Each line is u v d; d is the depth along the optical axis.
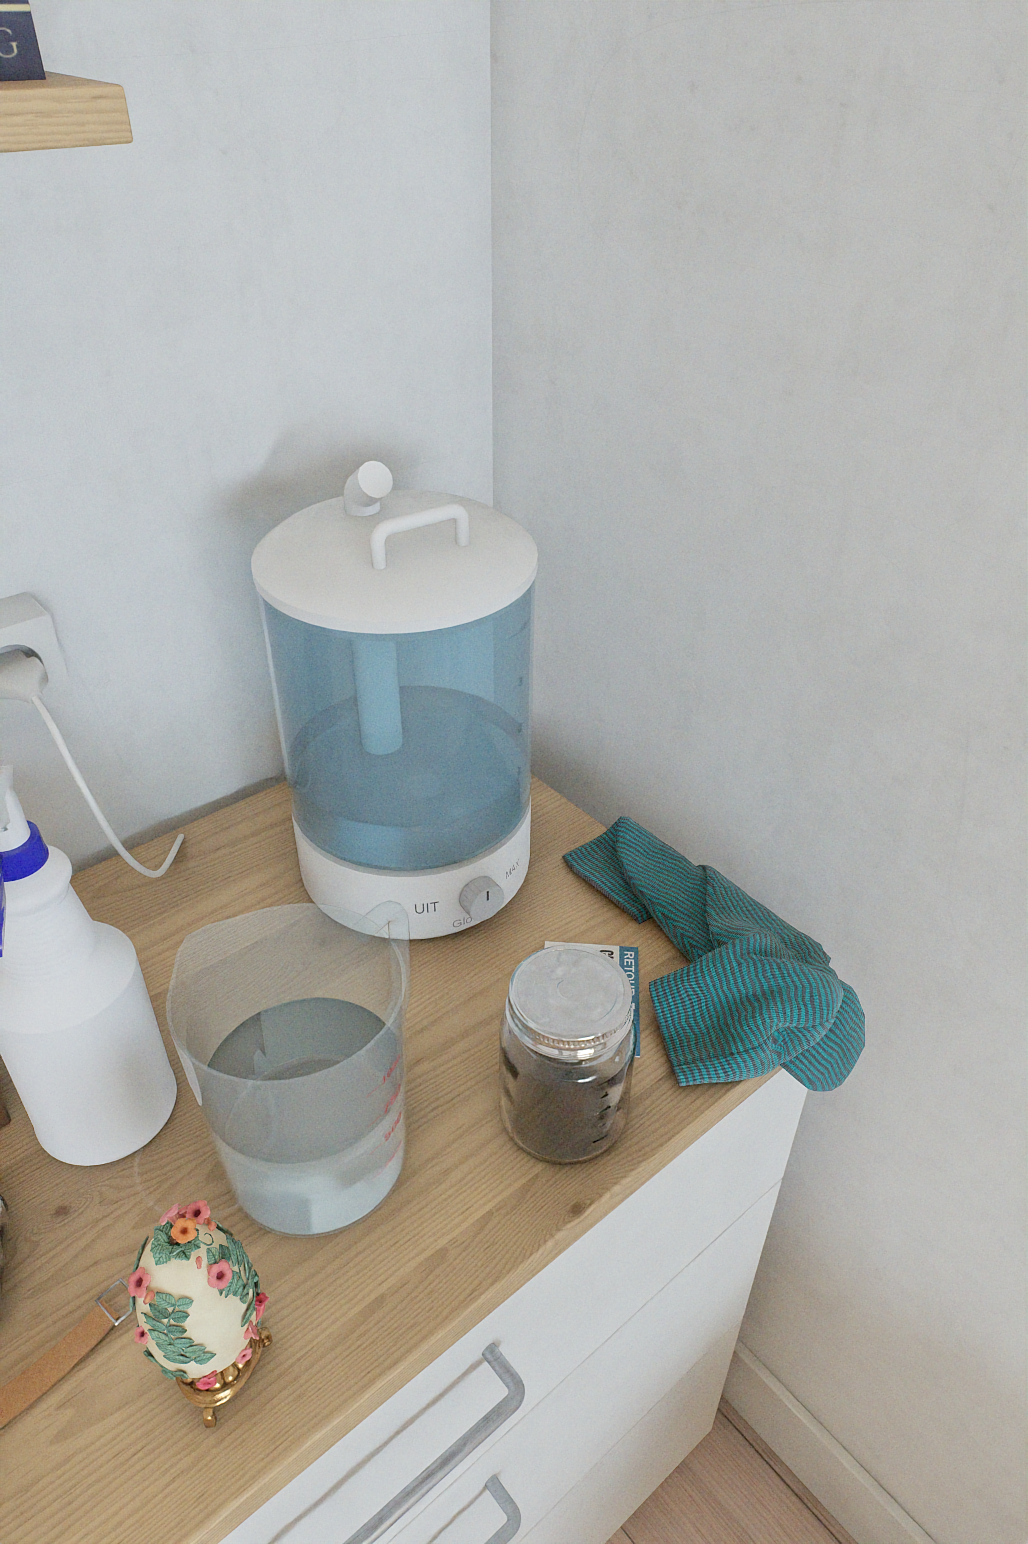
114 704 0.823
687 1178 0.728
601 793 1.028
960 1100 0.816
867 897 0.809
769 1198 0.891
